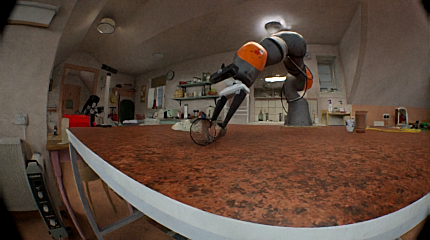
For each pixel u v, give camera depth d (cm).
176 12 151.2
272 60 60.8
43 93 53.5
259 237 7.2
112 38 207.1
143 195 12.0
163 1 140.5
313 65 190.7
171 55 270.3
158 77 357.4
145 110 365.4
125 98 369.6
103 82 299.5
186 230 11.0
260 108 230.4
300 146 30.8
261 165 19.4
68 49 159.1
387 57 82.4
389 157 11.7
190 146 32.2
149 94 364.5
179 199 10.3
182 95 286.0
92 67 262.7
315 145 30.6
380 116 132.2
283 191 11.4
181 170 17.1
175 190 11.8
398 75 82.6
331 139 37.1
